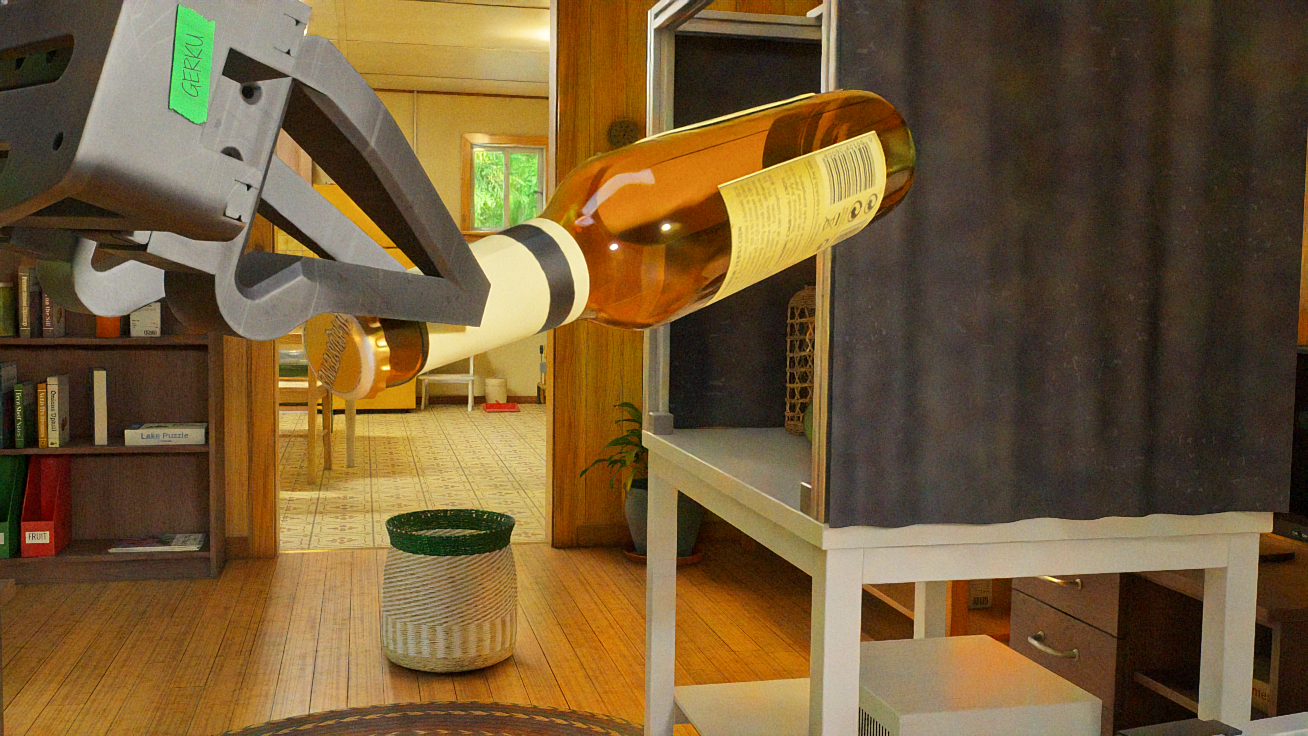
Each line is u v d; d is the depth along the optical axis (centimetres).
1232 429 153.5
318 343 27.1
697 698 226.0
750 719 215.7
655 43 219.8
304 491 567.7
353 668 314.5
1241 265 152.0
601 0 448.3
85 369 415.1
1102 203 145.3
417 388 954.8
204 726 272.9
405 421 843.8
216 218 17.1
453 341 28.2
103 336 396.8
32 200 16.4
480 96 949.5
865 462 141.3
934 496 143.5
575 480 459.0
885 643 202.4
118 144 16.0
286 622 355.0
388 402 882.8
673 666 227.5
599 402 458.9
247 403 431.5
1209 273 149.7
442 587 305.1
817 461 143.9
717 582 409.5
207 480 426.5
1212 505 152.7
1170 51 147.3
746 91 230.4
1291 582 208.3
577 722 277.0
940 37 139.5
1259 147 150.9
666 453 211.1
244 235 21.1
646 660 229.8
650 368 223.9
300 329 628.5
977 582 319.3
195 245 20.5
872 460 141.0
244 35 17.1
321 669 313.3
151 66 16.2
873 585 342.4
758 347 233.8
